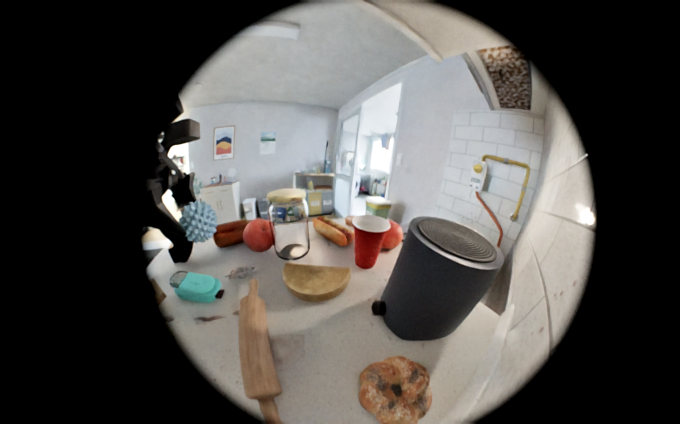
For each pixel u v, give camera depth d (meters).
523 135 0.349
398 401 0.062
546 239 0.130
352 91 1.521
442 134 0.788
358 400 0.072
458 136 0.686
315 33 0.424
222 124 1.226
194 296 0.096
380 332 0.164
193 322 0.069
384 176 4.028
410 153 1.072
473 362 0.100
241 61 0.447
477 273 0.090
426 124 0.875
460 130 0.662
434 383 0.086
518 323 0.092
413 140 1.018
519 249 0.320
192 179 0.111
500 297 0.242
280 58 0.632
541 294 0.078
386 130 3.534
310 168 2.565
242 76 0.677
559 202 0.105
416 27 0.099
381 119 2.672
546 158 0.215
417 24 0.091
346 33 0.464
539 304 0.071
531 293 0.106
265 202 2.059
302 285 0.196
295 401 0.055
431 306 0.116
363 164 4.991
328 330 0.156
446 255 0.105
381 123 2.963
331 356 0.121
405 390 0.076
